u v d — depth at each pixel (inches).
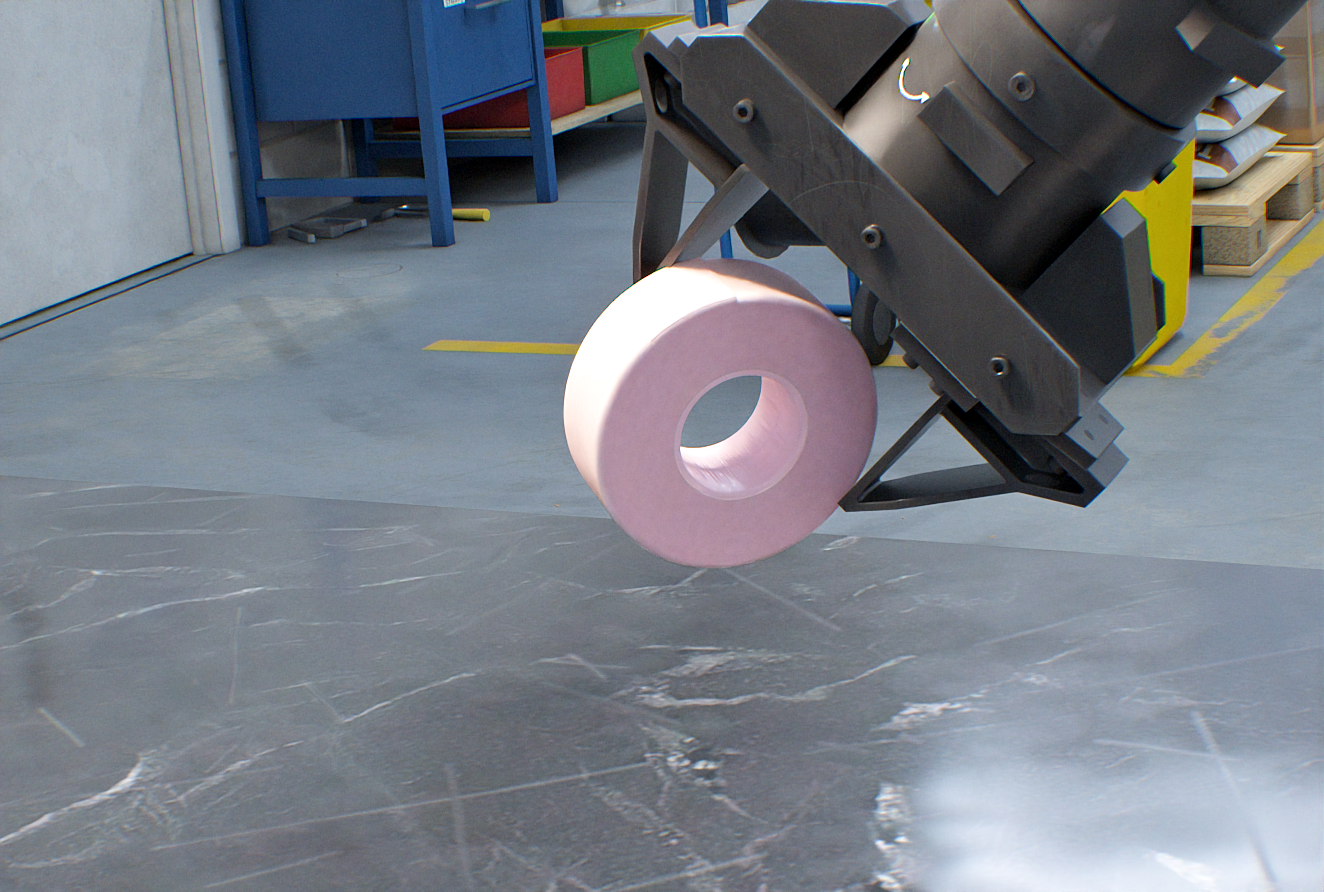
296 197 250.26
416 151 253.82
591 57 259.45
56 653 48.42
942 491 22.74
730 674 44.12
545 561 51.06
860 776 39.38
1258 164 206.74
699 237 23.01
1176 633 43.85
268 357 196.27
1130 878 34.97
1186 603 45.23
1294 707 40.13
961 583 47.45
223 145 238.17
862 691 42.77
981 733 40.52
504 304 206.22
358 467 163.77
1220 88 20.93
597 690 43.99
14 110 216.90
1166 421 156.73
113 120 229.08
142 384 191.93
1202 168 193.94
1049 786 38.27
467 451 164.94
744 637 45.81
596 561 50.75
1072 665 42.93
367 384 184.81
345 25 231.62
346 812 39.91
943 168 21.14
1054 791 38.08
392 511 55.36
